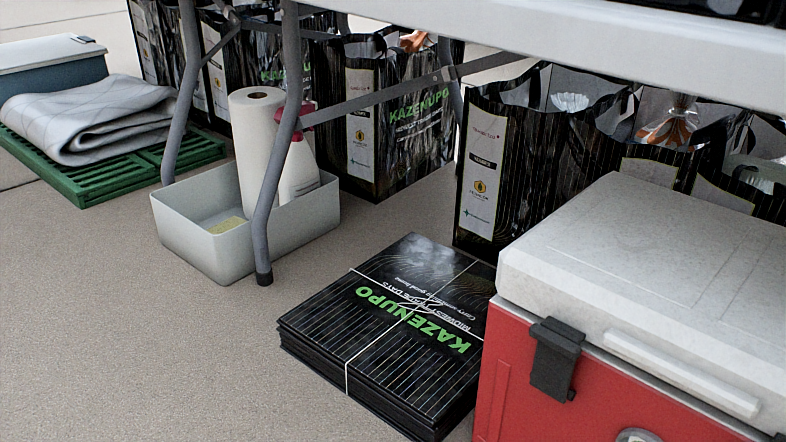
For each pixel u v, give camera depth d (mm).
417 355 899
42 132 1450
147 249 1242
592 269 612
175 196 1252
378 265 1096
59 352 982
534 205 1085
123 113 1480
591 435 655
